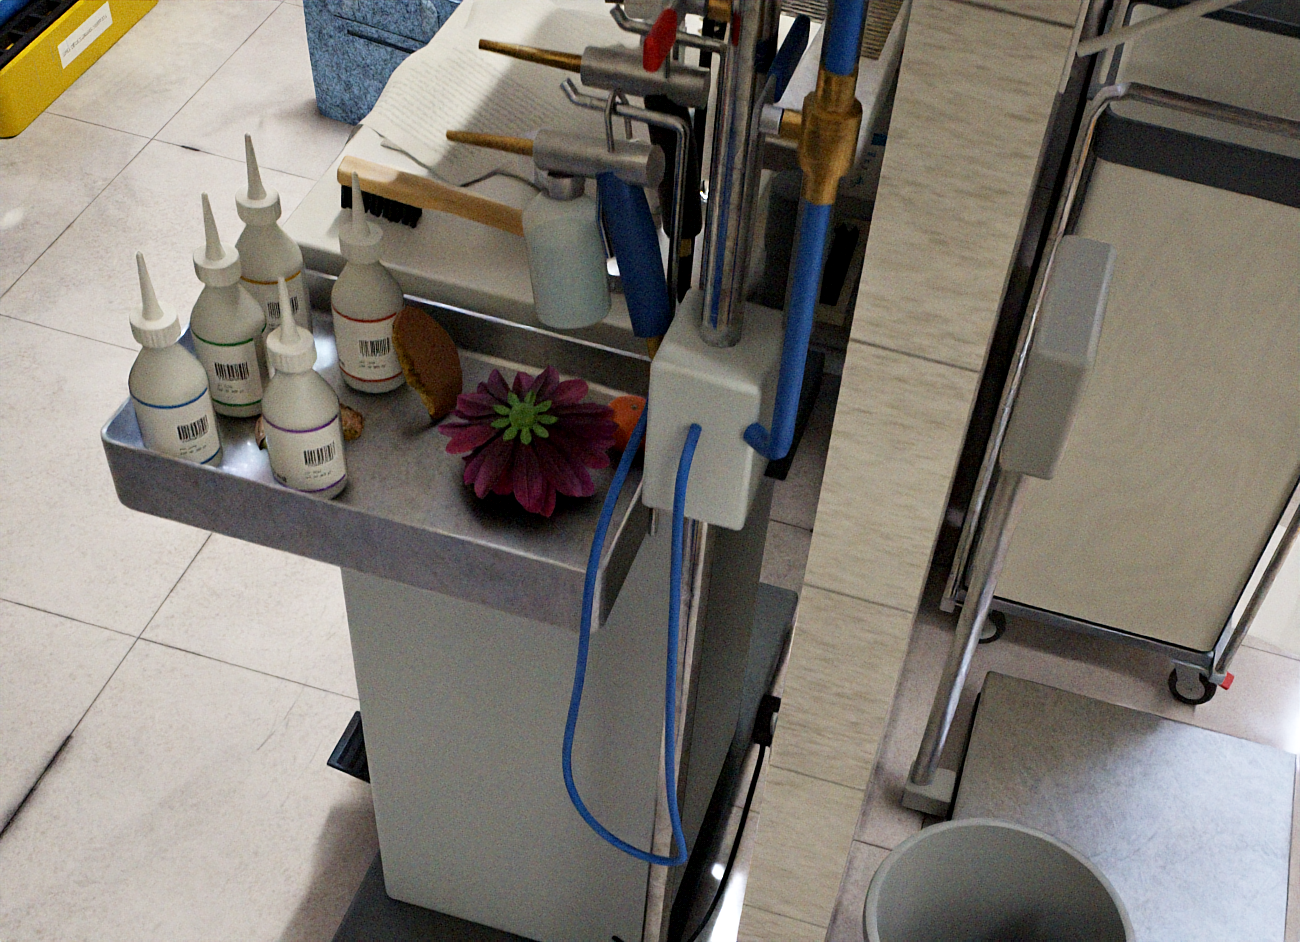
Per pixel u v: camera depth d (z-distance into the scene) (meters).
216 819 2.132
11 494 2.454
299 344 1.124
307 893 2.077
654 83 1.027
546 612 1.192
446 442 1.274
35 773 2.147
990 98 0.790
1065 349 1.522
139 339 1.128
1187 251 1.849
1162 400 2.013
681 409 1.008
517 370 1.337
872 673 1.133
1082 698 2.311
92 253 2.828
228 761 2.191
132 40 3.256
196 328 1.206
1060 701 2.304
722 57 1.008
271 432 1.166
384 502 1.226
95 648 2.288
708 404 0.999
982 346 0.901
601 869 1.812
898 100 0.804
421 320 1.267
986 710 2.279
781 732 1.211
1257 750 2.285
